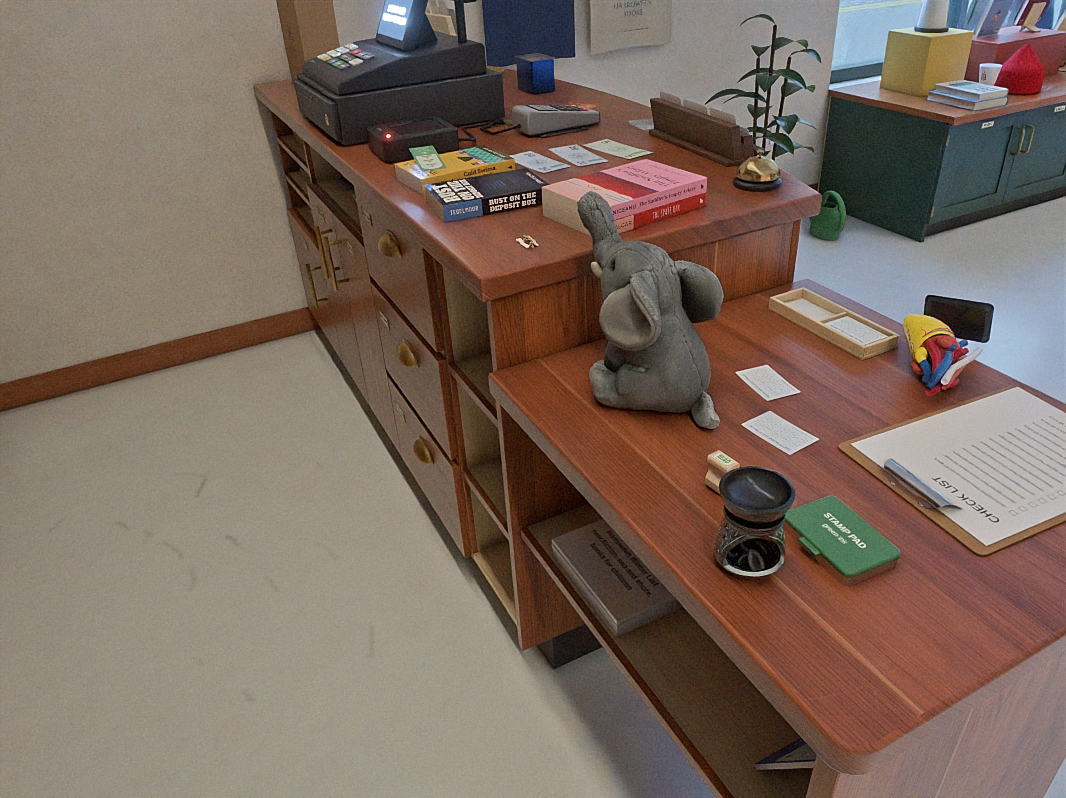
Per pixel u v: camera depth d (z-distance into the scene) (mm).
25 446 2492
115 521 2151
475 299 1490
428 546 2000
